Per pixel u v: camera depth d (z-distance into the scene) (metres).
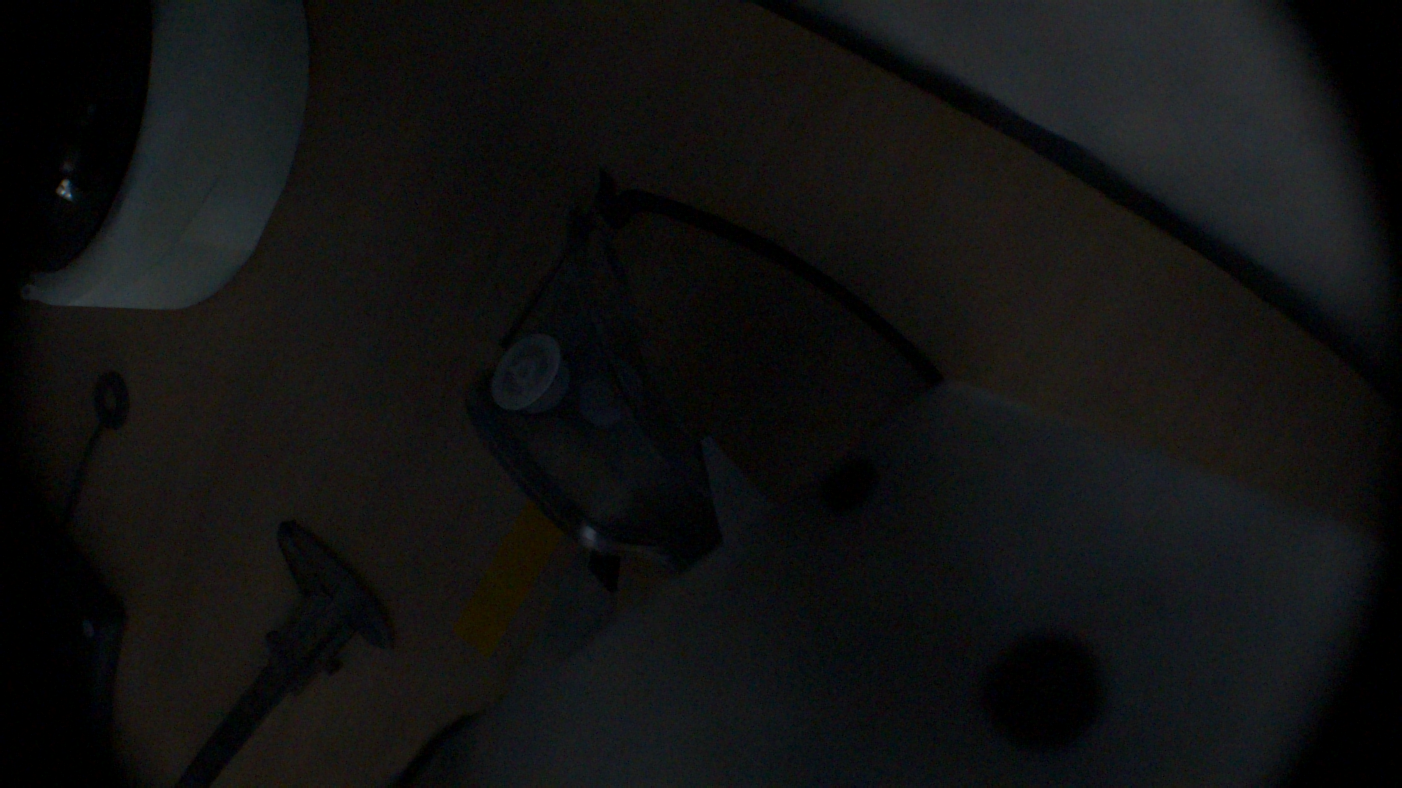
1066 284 0.193
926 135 0.199
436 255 0.238
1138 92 0.148
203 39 0.194
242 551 0.270
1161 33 0.123
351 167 0.244
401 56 0.237
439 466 0.244
